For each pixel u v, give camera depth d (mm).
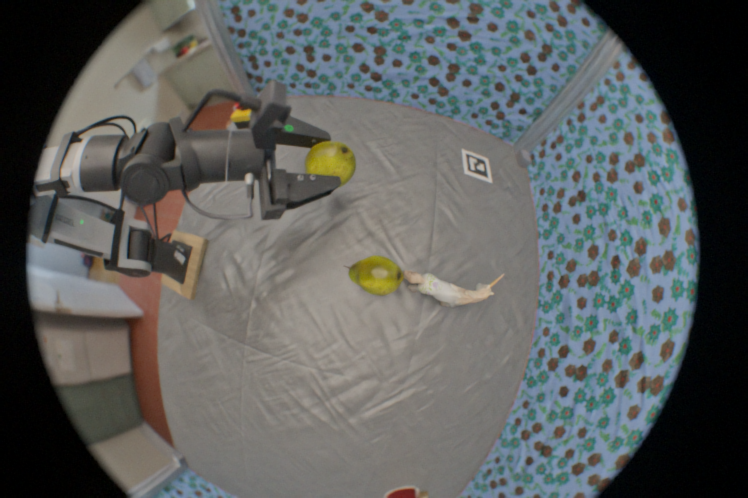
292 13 162
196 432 227
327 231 346
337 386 289
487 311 322
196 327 297
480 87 290
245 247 336
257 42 227
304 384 288
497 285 333
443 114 418
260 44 235
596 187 165
